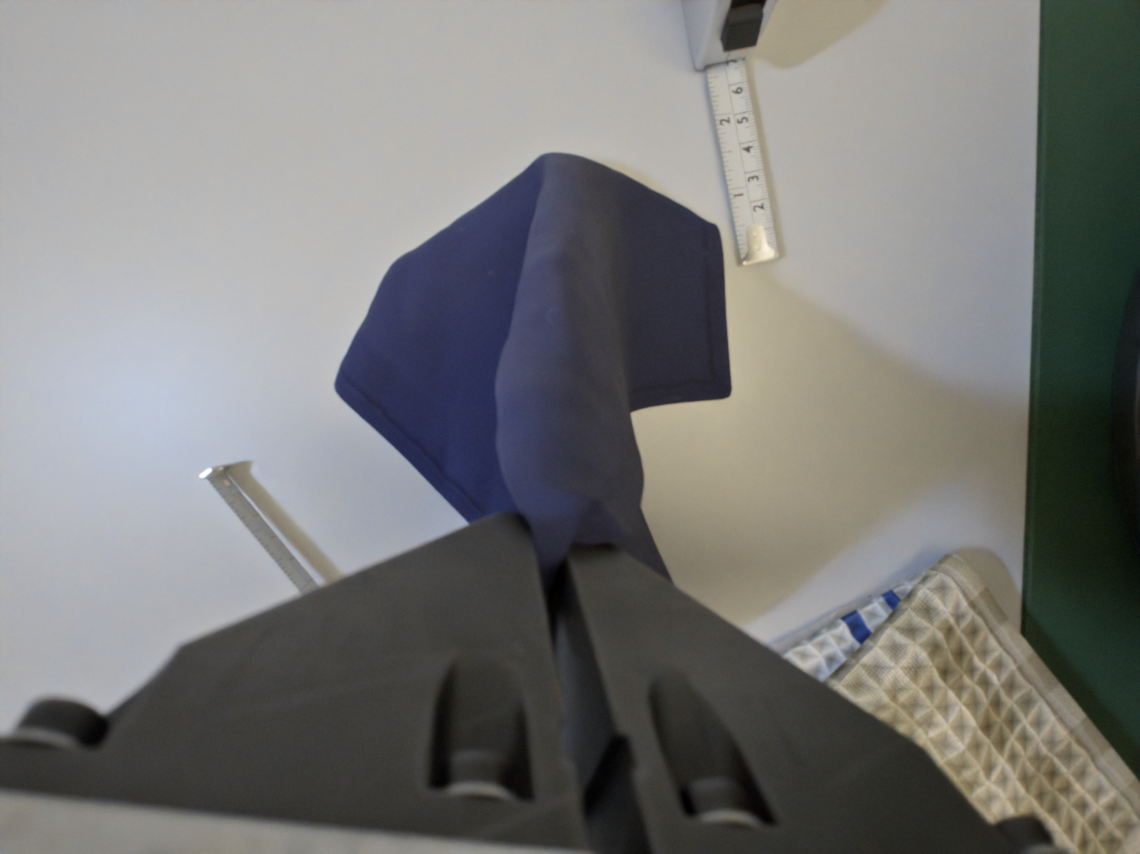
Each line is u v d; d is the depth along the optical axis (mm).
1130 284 249
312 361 254
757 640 83
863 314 253
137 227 251
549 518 98
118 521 258
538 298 157
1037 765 241
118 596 260
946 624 235
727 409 255
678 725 66
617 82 247
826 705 72
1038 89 247
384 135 248
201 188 250
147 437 256
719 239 249
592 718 68
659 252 248
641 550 200
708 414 255
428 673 61
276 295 252
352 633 64
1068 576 257
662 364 252
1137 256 248
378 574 77
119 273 252
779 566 260
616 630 77
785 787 57
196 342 254
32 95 247
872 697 227
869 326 253
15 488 257
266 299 252
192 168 249
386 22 246
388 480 257
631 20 246
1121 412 234
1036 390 252
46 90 247
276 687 54
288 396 255
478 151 249
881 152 249
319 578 260
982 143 249
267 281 252
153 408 255
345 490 257
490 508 257
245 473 257
